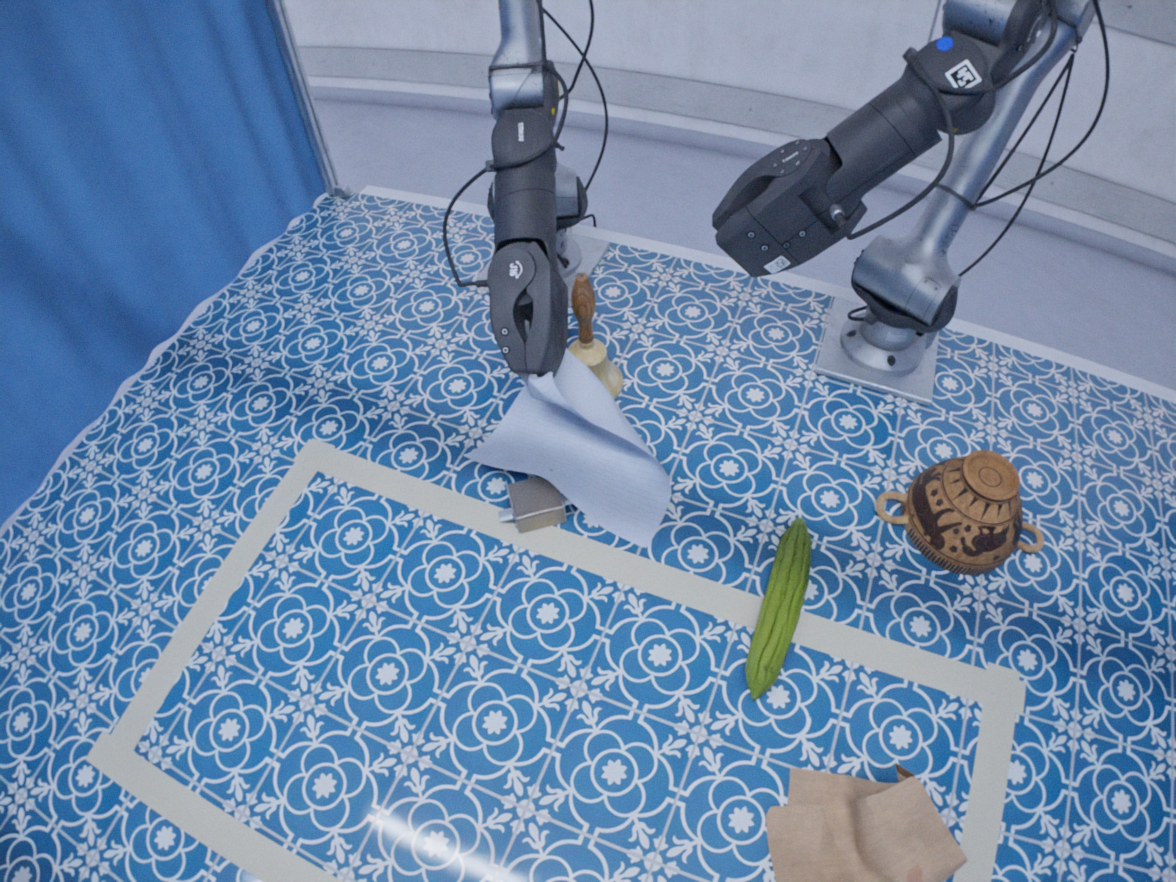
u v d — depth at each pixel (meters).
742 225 0.576
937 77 0.469
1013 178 2.234
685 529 0.669
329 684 0.580
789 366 0.797
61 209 0.652
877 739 0.540
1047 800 0.497
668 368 0.798
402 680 0.583
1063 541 0.645
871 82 2.205
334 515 0.687
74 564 0.654
